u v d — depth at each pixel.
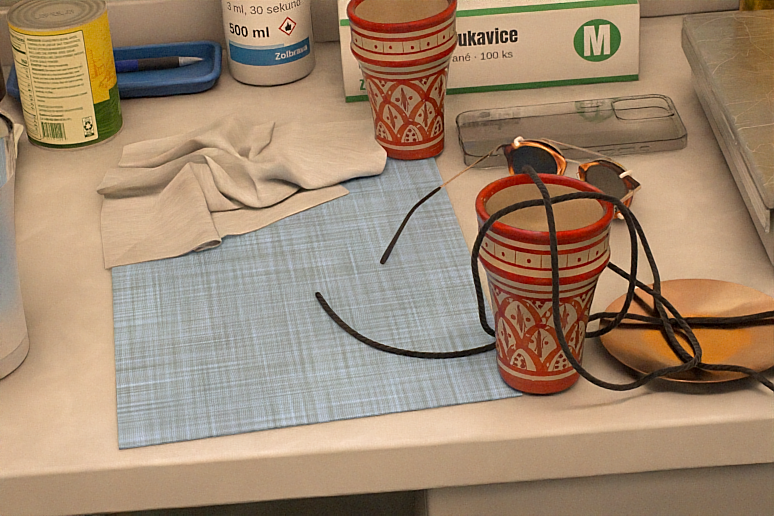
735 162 1.308
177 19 1.622
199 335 1.235
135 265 1.320
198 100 1.553
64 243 1.357
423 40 1.369
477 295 1.131
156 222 1.364
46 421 1.163
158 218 1.365
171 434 1.139
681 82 1.524
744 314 1.208
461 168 1.419
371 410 1.148
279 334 1.230
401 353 1.196
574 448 1.127
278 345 1.218
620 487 1.187
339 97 1.541
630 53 1.519
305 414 1.149
